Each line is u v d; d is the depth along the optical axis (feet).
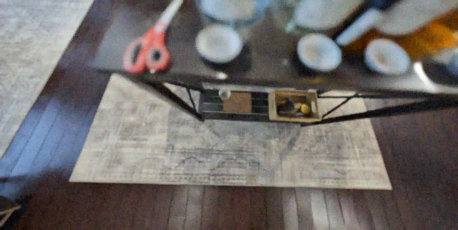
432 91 0.714
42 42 3.606
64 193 2.536
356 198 2.826
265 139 3.109
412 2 0.549
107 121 3.018
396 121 3.499
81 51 3.606
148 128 3.024
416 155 3.225
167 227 2.463
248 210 2.632
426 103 1.212
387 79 0.716
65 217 2.418
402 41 0.823
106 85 3.323
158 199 2.598
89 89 3.260
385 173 3.025
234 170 2.844
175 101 1.350
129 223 2.447
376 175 2.995
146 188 2.647
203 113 2.671
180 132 3.039
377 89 0.718
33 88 3.165
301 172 2.916
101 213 2.470
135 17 0.750
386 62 0.727
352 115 1.923
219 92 2.593
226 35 0.692
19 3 4.011
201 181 2.737
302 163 2.981
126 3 0.783
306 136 3.194
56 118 2.984
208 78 0.671
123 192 2.601
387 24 0.647
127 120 3.055
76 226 2.386
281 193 2.768
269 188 2.785
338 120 2.160
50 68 3.364
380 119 3.489
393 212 2.781
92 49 3.649
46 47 3.562
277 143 3.094
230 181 2.769
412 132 3.422
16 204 2.289
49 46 3.578
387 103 3.668
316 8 0.569
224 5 0.572
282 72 0.688
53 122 2.952
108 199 2.548
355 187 2.888
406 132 3.412
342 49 0.769
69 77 3.332
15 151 2.718
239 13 0.608
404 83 0.714
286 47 0.747
